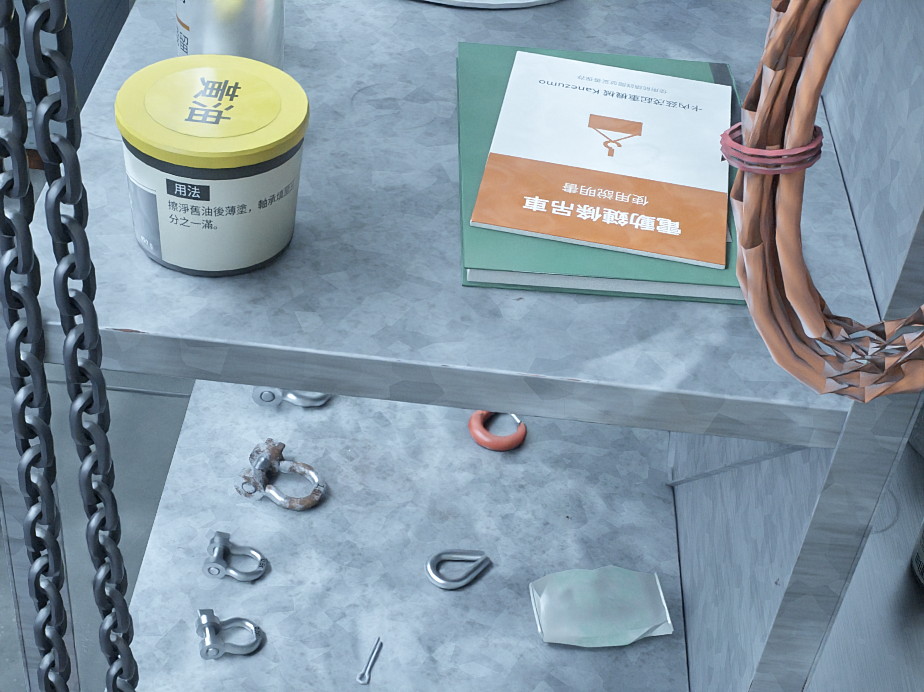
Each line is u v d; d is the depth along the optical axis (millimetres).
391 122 957
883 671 1074
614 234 853
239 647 1250
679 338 814
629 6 1118
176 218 787
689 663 1294
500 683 1260
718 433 797
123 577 822
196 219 784
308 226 860
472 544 1380
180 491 1395
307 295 811
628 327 817
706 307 838
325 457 1449
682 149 932
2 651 2041
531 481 1452
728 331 823
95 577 807
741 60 1069
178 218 786
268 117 786
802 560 851
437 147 939
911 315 682
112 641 850
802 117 593
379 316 803
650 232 858
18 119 634
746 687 1075
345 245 849
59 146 632
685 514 1392
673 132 947
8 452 830
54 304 784
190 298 799
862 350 677
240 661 1251
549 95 967
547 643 1299
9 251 672
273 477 1421
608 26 1089
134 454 2359
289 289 813
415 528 1389
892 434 785
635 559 1386
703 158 926
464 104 956
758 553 1085
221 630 1275
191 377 792
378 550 1363
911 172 823
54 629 852
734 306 841
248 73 819
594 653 1295
